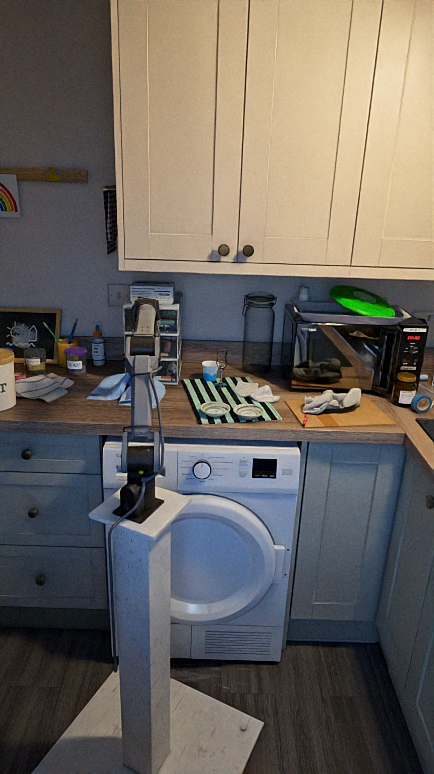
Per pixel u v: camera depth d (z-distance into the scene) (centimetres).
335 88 153.3
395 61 150.5
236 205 164.8
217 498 163.4
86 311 212.2
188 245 169.3
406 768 158.5
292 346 186.7
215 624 178.5
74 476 170.6
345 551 181.0
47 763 155.3
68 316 213.0
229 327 214.0
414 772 157.5
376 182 162.0
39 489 172.9
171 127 157.4
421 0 145.5
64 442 166.2
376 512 174.4
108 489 164.4
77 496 173.7
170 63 151.5
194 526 167.3
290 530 169.3
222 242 168.8
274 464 161.8
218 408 171.1
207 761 157.3
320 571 184.1
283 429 161.6
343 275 172.3
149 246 169.5
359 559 182.1
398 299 209.3
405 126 156.8
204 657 189.5
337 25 147.8
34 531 178.9
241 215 165.8
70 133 188.9
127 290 208.1
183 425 161.8
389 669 189.0
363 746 164.3
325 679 185.9
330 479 170.9
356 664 192.1
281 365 211.1
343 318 178.9
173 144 159.1
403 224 166.8
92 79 182.8
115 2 146.0
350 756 161.3
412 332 181.9
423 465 147.5
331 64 151.2
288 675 187.0
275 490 163.5
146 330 136.8
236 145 158.6
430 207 164.9
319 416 170.0
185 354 216.2
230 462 161.9
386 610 179.5
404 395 177.9
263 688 181.9
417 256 169.9
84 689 179.5
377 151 158.9
